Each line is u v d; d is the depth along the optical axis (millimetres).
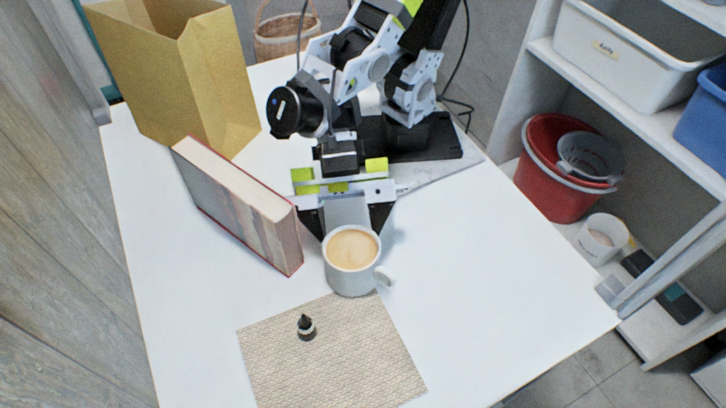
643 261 1446
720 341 1330
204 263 671
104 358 434
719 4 841
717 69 919
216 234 705
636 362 1343
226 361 579
